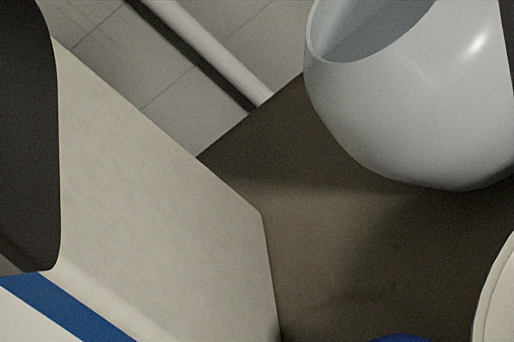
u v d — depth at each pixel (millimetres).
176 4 979
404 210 316
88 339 265
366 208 327
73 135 288
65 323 261
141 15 1016
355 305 308
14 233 86
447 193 309
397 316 296
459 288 288
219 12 1026
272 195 359
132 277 273
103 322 262
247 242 334
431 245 302
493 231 291
